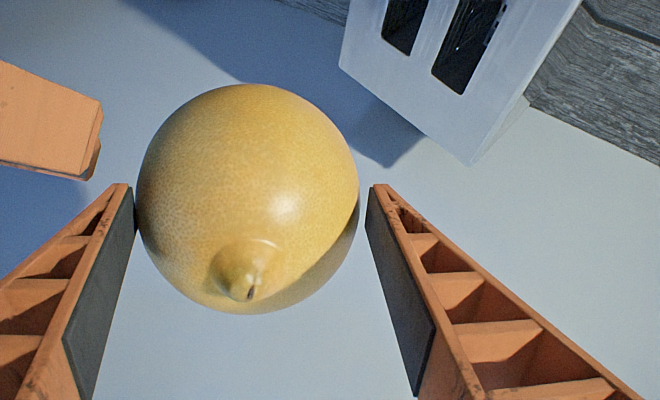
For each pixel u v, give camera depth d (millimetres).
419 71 293
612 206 347
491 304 99
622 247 325
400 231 114
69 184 414
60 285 88
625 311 295
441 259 112
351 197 129
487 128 283
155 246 120
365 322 310
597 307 299
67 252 101
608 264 318
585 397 74
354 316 313
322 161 122
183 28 560
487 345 87
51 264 99
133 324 322
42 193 410
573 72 373
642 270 312
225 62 506
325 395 282
